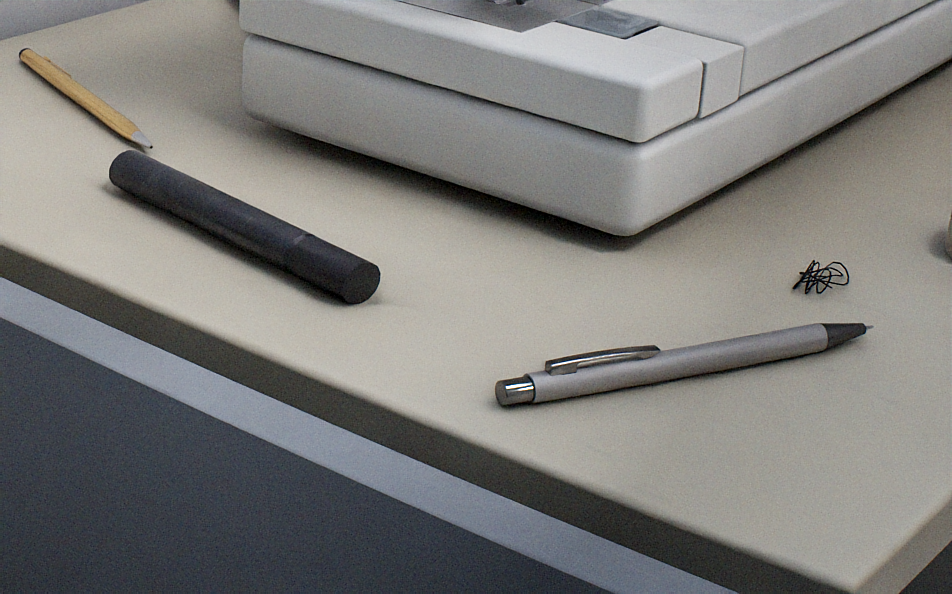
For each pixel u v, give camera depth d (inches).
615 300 24.22
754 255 25.47
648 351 21.74
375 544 18.69
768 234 26.16
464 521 17.82
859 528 18.50
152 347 21.61
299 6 28.75
